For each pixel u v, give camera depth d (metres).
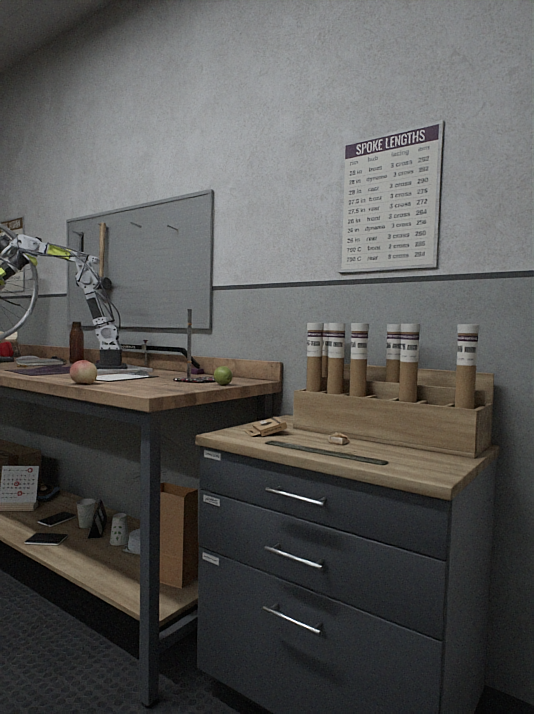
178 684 1.470
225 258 1.909
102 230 2.285
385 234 1.501
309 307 1.687
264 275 1.798
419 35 1.426
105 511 2.220
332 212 1.620
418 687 1.025
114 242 2.298
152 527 1.341
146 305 2.178
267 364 1.779
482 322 1.353
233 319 1.896
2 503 2.303
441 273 1.415
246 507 1.290
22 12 2.344
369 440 1.351
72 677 1.490
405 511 1.027
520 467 1.310
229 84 1.862
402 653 1.044
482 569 1.263
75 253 1.931
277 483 1.226
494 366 1.339
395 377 1.416
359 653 1.106
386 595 1.061
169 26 2.044
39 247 1.907
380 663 1.076
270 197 1.768
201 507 1.391
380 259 1.514
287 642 1.227
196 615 1.523
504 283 1.316
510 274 1.306
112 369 1.911
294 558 1.155
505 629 1.349
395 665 1.055
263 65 1.764
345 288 1.602
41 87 2.653
